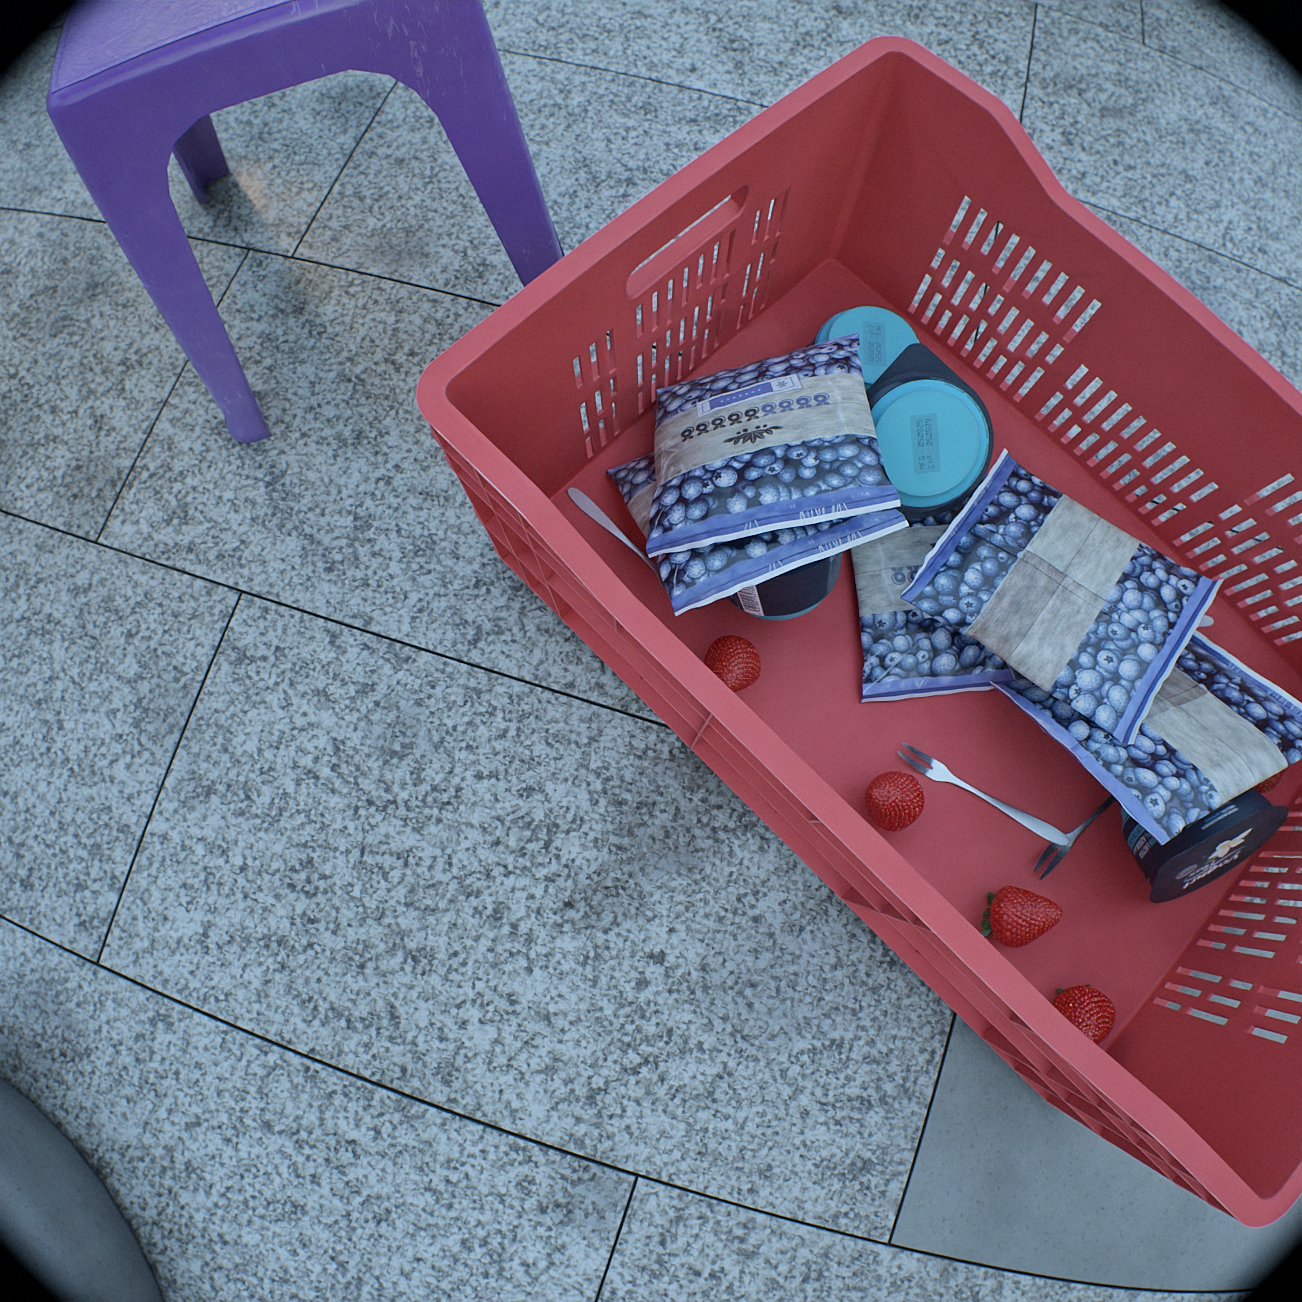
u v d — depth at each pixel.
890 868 0.352
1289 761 0.437
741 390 0.508
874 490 0.435
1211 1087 0.388
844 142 0.488
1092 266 0.451
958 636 0.532
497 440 0.456
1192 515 0.530
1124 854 0.520
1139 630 0.479
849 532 0.463
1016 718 0.542
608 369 0.493
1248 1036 0.394
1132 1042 0.474
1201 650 0.518
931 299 0.578
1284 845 0.495
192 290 0.460
